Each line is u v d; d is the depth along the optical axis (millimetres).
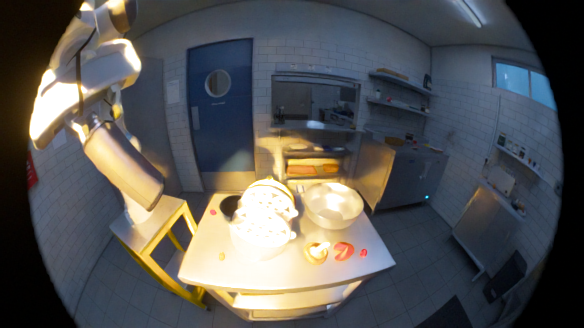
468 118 1052
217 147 1838
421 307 625
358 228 472
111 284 410
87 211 538
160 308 543
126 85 110
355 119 1879
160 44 1018
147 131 1193
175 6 660
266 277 317
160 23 827
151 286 676
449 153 1473
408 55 1410
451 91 1233
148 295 585
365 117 1817
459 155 1290
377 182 1615
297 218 519
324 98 6072
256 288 287
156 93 1227
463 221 947
